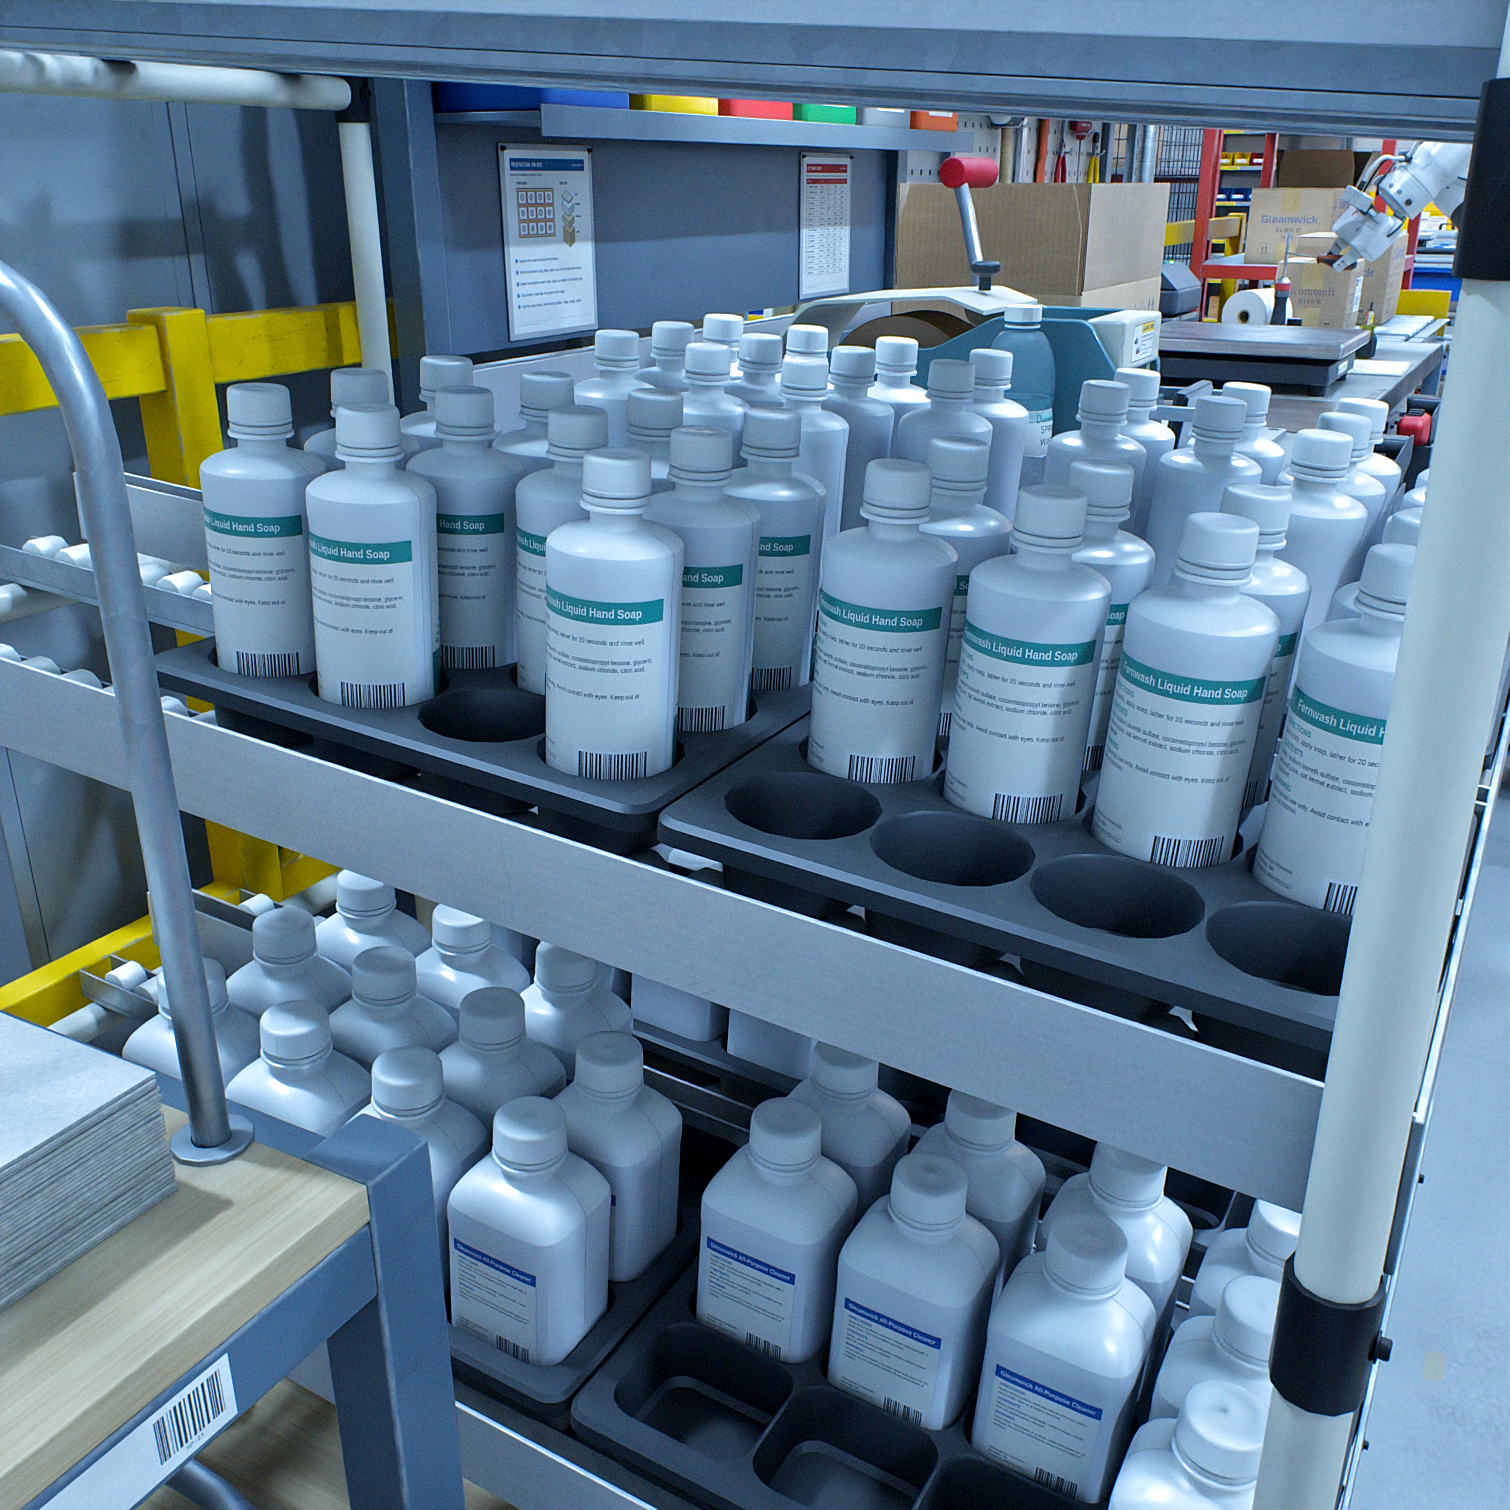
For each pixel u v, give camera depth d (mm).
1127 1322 767
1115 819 654
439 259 1487
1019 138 2846
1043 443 1281
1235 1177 540
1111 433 947
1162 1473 678
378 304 1420
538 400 834
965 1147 864
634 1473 831
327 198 1581
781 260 2135
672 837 652
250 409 743
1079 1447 775
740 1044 1132
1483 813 737
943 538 725
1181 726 620
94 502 528
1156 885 640
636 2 501
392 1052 877
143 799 572
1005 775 668
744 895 667
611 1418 811
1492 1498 1451
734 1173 855
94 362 1261
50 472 1351
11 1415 499
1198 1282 815
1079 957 573
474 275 1563
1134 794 642
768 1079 1107
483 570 794
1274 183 11654
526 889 667
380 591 730
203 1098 624
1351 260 2719
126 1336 533
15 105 1260
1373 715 581
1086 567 662
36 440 1333
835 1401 841
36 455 1336
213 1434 559
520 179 1595
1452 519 405
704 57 545
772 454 775
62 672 912
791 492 774
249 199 1492
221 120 1445
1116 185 1667
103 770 793
